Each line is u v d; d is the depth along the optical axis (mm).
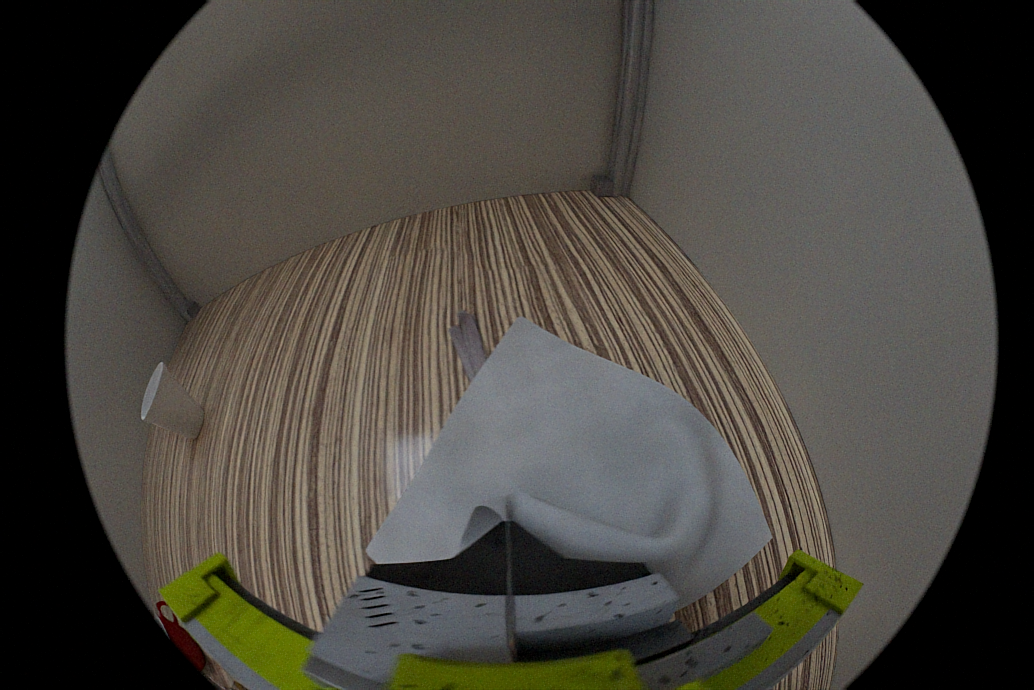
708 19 88
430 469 156
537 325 227
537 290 252
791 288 153
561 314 234
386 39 145
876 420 72
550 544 96
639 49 189
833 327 115
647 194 332
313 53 116
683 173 246
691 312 234
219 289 297
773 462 143
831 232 100
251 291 292
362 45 139
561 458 159
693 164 225
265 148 181
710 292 251
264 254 305
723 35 90
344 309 248
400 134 258
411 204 347
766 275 178
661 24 141
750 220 179
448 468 155
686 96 184
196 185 137
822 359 129
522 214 342
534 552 69
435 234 321
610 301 243
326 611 83
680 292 250
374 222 350
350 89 182
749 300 206
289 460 150
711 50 115
